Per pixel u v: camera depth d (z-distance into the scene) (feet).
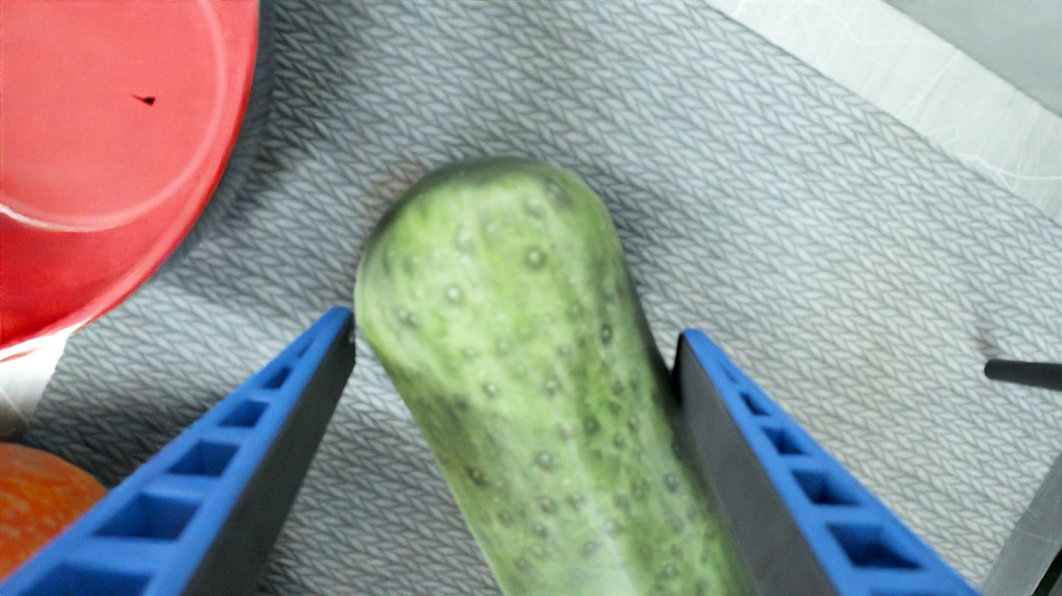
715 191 0.538
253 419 0.332
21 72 0.458
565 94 0.518
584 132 0.523
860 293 0.560
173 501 0.259
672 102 0.525
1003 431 0.589
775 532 0.289
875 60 0.543
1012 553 0.618
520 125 0.518
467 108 0.513
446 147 0.516
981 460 0.591
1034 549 0.619
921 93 0.550
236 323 0.522
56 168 0.465
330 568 0.556
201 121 0.464
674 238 0.541
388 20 0.500
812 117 0.536
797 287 0.555
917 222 0.555
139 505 0.256
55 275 0.444
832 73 0.541
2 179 0.465
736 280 0.550
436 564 0.563
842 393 0.571
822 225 0.549
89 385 0.519
